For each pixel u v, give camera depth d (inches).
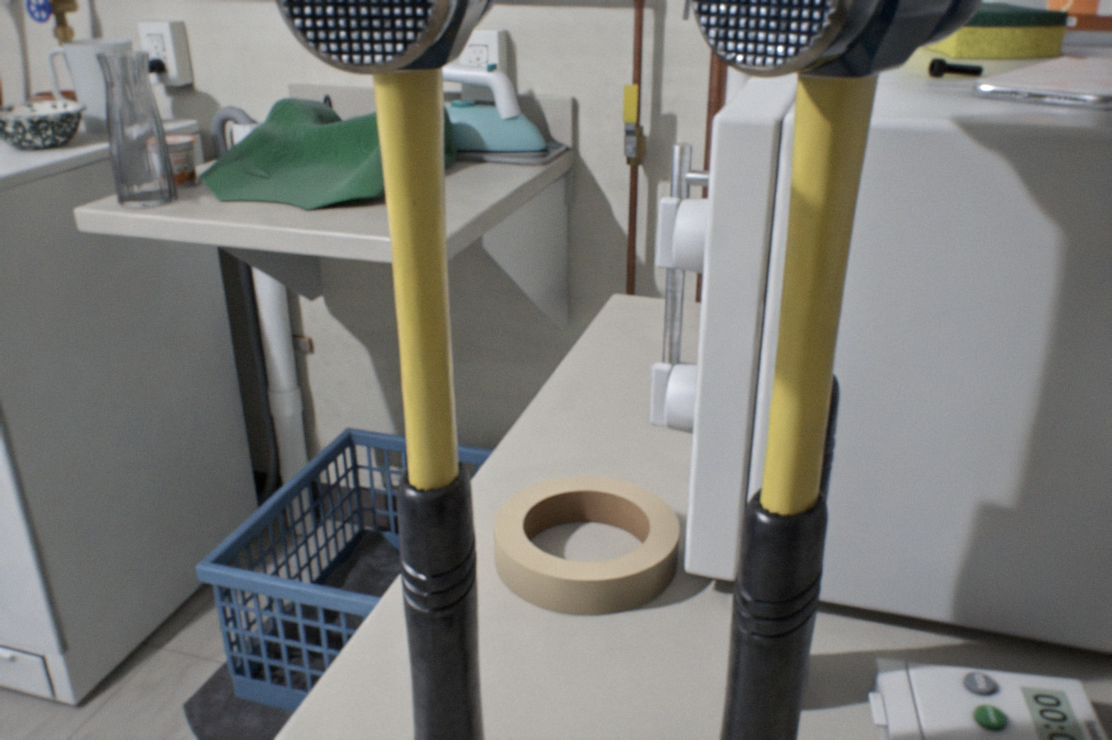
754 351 18.79
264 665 65.75
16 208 57.10
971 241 16.71
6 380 57.96
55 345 61.25
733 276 18.29
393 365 80.07
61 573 64.18
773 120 16.97
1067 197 15.98
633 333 35.68
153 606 73.68
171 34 71.97
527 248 62.17
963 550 19.10
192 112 76.08
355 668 19.54
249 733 65.24
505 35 65.86
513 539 21.99
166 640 74.10
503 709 18.50
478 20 11.70
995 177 16.19
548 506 23.76
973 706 17.56
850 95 10.10
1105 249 16.12
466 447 77.27
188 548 76.93
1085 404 17.25
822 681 19.16
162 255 69.75
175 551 75.40
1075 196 15.94
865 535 19.62
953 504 18.77
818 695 18.81
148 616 73.26
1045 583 18.86
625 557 21.35
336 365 81.84
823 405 11.86
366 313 78.79
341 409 83.59
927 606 19.85
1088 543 18.27
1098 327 16.65
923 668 18.47
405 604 13.70
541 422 29.26
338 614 76.05
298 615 62.73
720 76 44.31
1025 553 18.73
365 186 53.43
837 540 19.86
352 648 20.09
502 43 65.63
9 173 56.38
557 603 21.00
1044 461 17.89
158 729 65.85
